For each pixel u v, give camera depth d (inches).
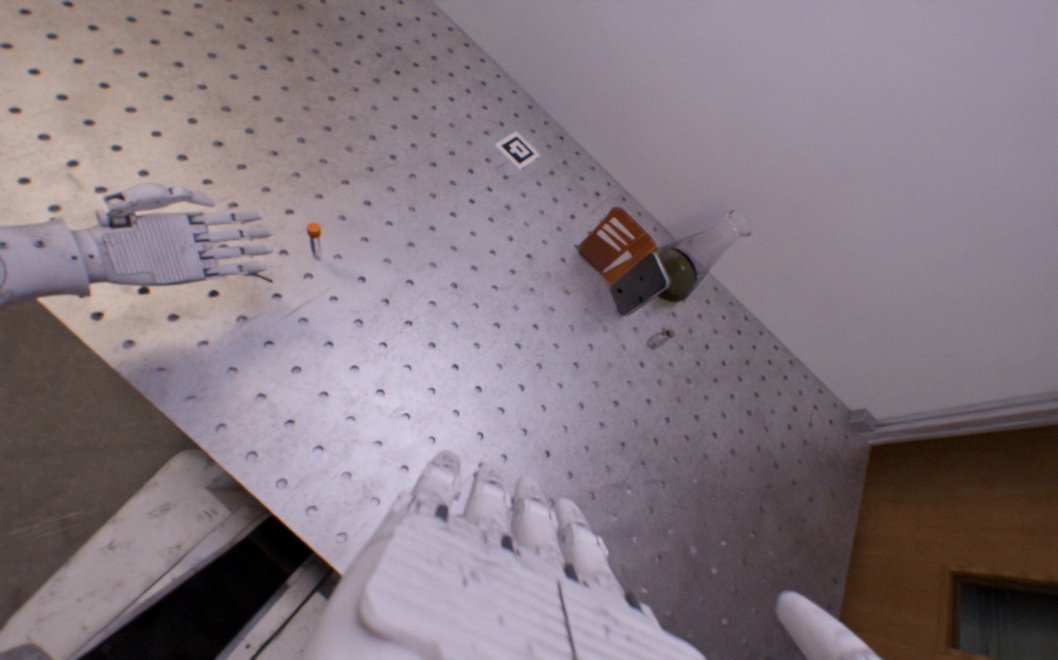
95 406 42.01
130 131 23.77
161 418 43.70
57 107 22.76
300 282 24.38
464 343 27.00
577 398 28.77
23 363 41.10
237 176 25.22
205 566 24.89
